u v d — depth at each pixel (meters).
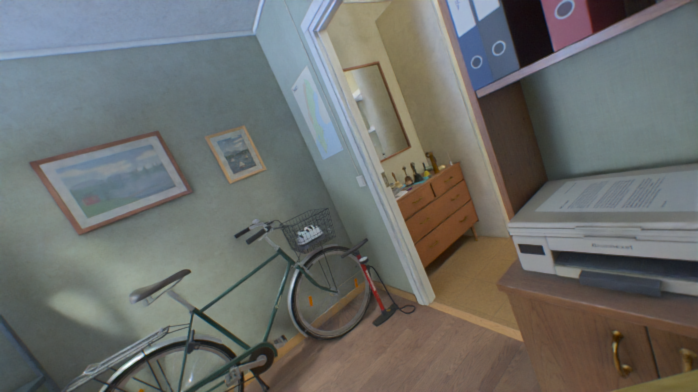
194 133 1.836
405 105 2.529
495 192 2.208
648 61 0.633
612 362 0.603
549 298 0.629
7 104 1.399
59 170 1.469
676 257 0.480
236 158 1.954
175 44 1.812
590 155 0.794
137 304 1.618
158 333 1.368
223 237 1.889
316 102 1.849
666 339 0.503
